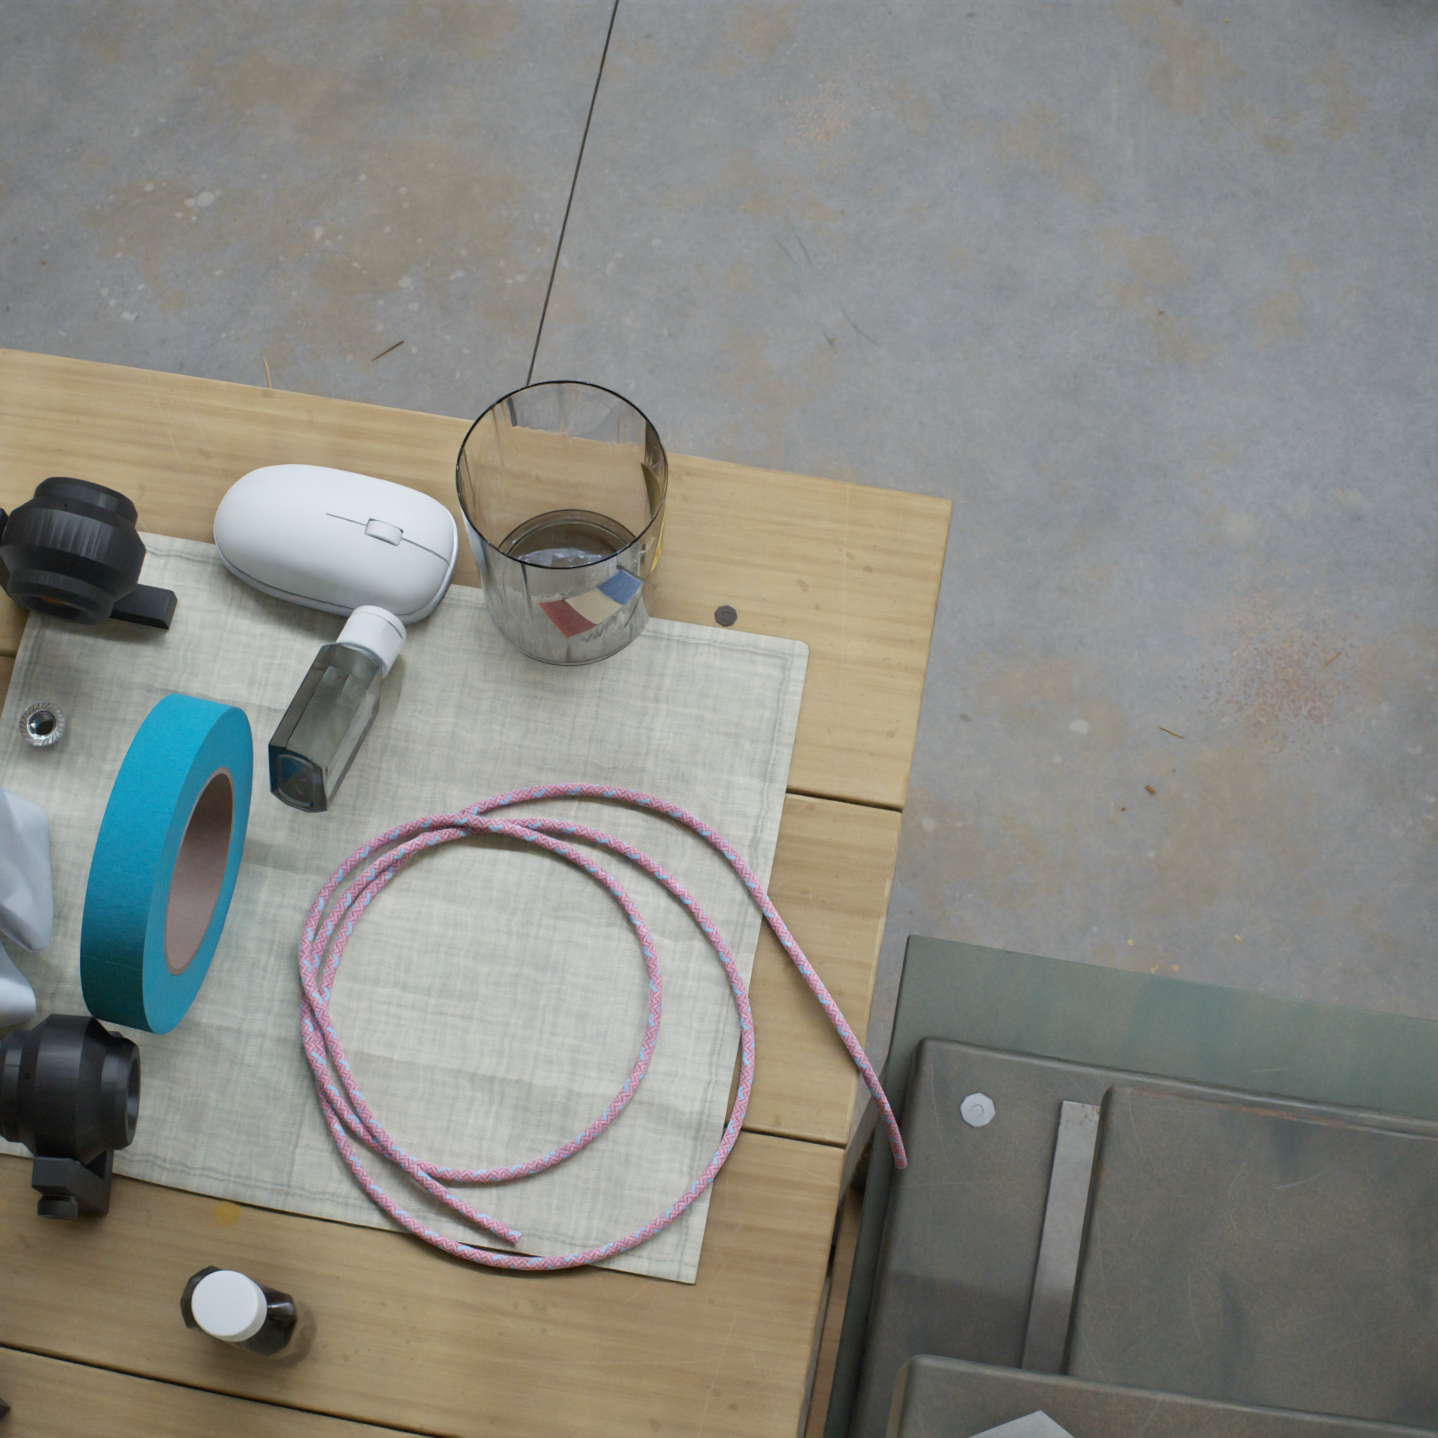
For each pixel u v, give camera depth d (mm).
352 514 1053
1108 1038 1142
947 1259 1083
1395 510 2070
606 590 991
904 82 2191
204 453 1097
